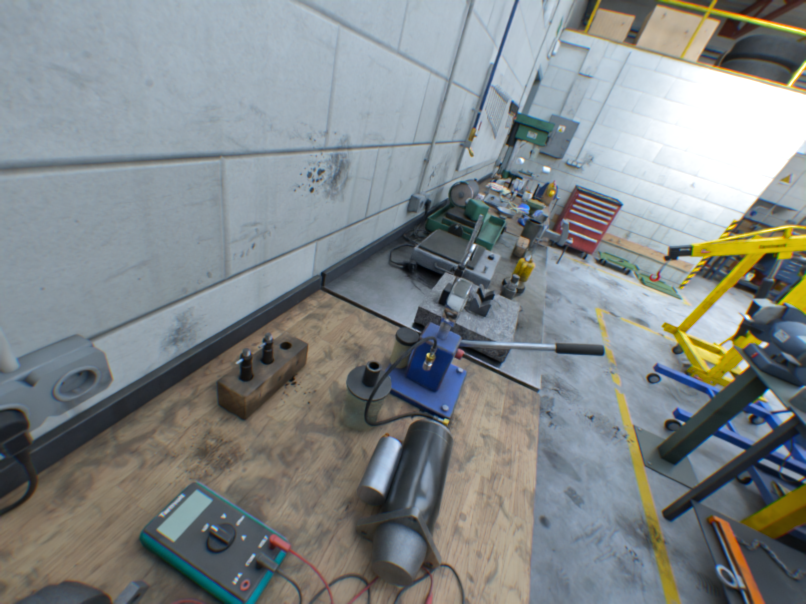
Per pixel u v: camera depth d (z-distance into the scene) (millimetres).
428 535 475
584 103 4821
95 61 364
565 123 4887
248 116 570
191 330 653
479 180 3212
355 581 472
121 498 478
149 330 566
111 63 377
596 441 2071
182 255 565
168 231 523
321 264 1029
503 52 2035
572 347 739
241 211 644
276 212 738
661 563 1539
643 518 1709
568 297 3855
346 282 1124
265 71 564
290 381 725
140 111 422
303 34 604
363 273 1206
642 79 4491
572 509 1643
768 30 6640
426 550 475
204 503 468
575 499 1694
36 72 328
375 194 1181
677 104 4471
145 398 593
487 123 2390
